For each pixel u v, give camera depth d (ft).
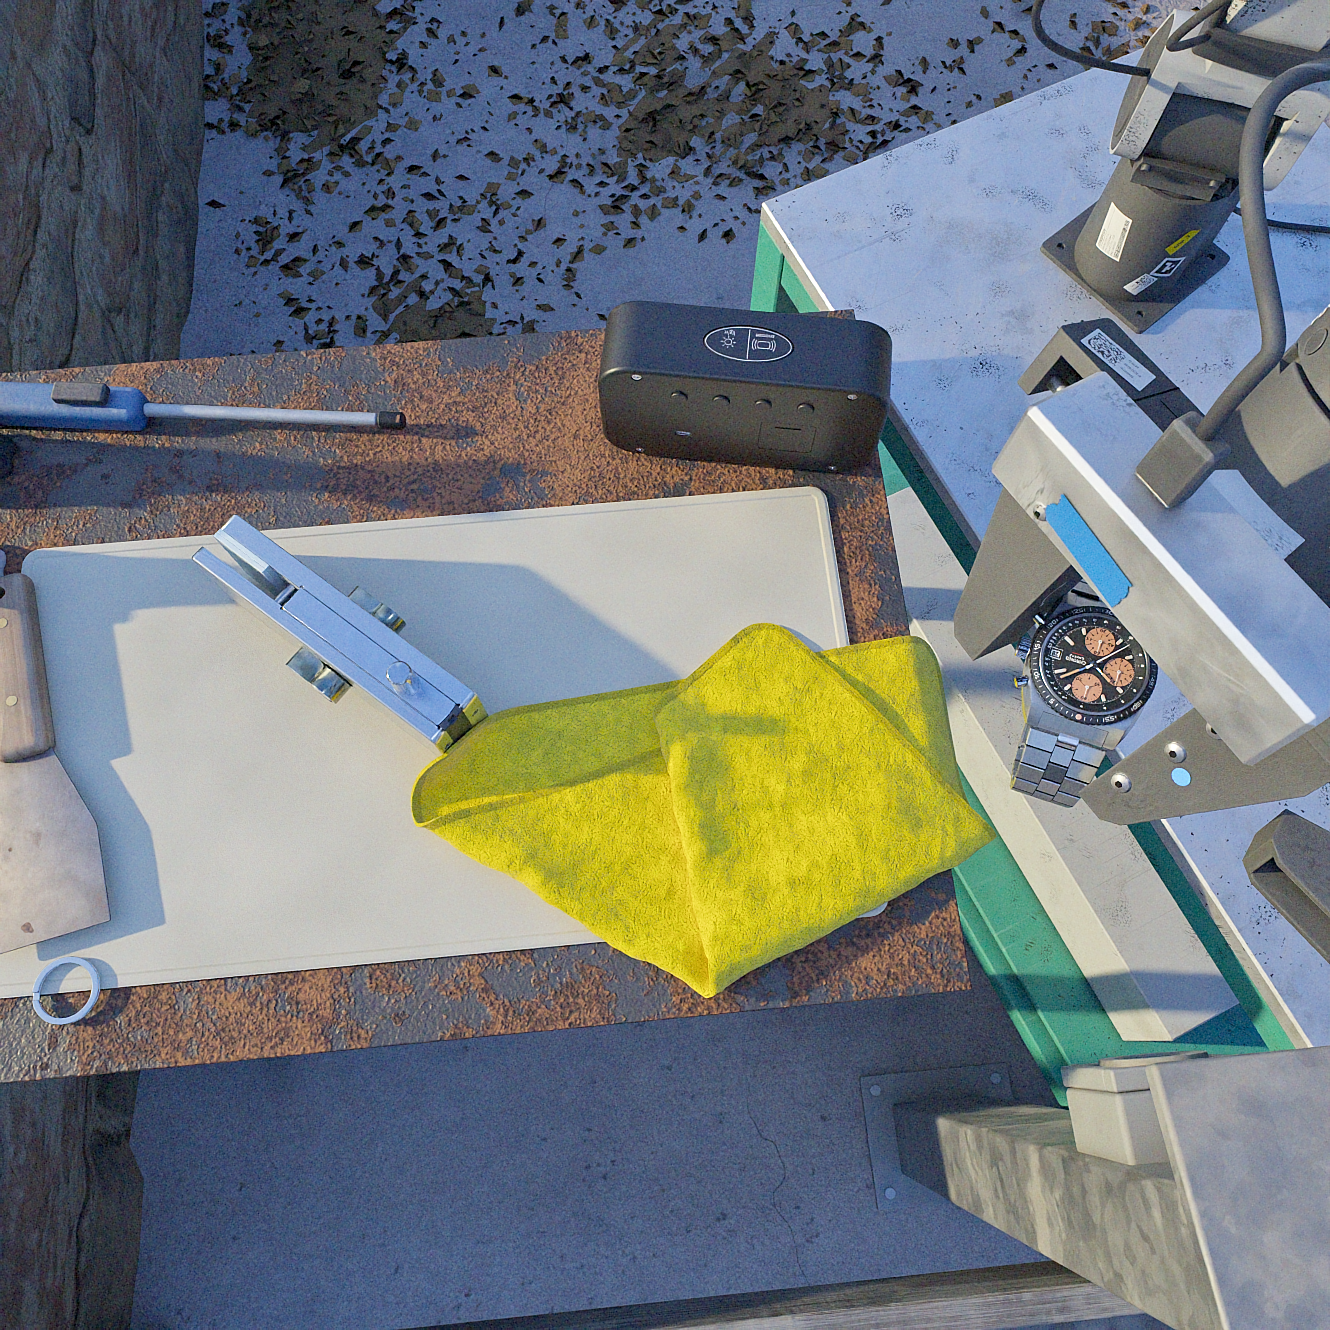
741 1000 1.751
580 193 5.119
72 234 3.952
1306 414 0.799
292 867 1.811
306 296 4.935
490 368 2.134
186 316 4.887
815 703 1.888
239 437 2.083
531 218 5.075
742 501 2.035
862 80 5.358
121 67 4.513
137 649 1.935
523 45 5.425
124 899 1.793
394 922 1.783
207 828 1.832
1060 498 0.815
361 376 2.128
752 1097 3.844
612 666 1.928
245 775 1.862
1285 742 0.739
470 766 1.856
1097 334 0.993
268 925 1.780
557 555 1.997
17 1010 1.742
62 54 3.984
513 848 1.785
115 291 4.219
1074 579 1.102
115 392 2.038
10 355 3.489
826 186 2.447
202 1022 1.737
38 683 1.871
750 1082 3.860
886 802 1.815
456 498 2.042
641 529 2.015
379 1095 3.841
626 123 5.260
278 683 1.915
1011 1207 2.528
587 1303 3.633
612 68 5.379
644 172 5.170
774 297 2.602
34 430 2.086
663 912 1.773
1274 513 0.829
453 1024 1.738
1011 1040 3.909
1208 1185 1.576
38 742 1.830
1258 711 0.742
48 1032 1.732
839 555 2.007
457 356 2.143
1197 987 2.959
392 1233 3.699
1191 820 1.983
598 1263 3.672
